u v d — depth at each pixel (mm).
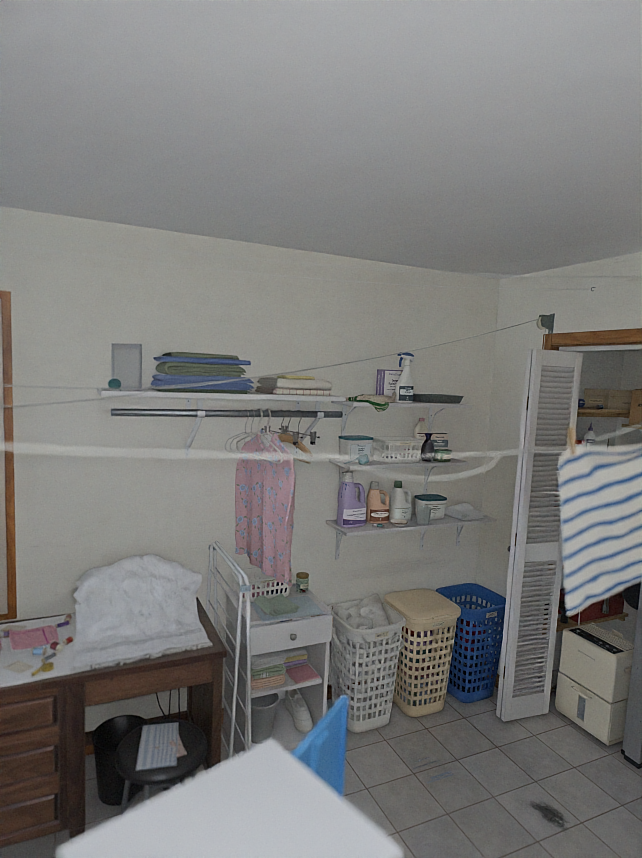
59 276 2300
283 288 2714
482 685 3176
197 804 1052
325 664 2633
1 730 1846
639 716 2645
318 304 2802
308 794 1089
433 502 3065
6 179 1856
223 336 2619
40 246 2258
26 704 1869
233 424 2692
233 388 2375
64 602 2464
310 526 2937
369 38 993
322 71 1108
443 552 3338
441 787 2476
